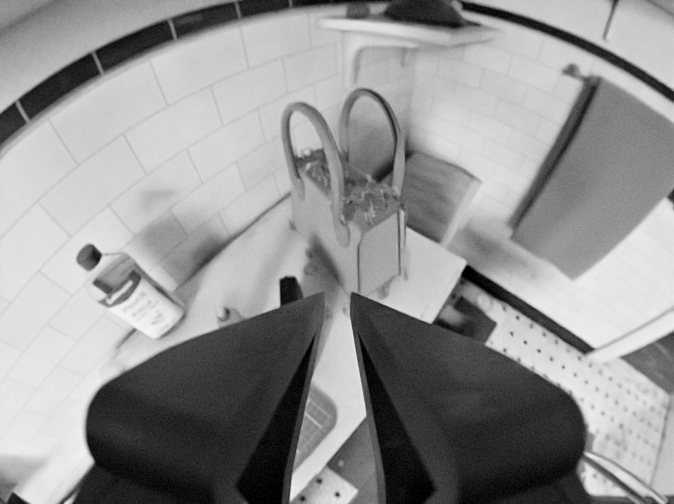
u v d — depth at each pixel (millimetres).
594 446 725
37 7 82
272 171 558
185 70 291
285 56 409
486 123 770
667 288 533
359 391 355
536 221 745
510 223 961
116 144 268
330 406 340
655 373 842
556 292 978
